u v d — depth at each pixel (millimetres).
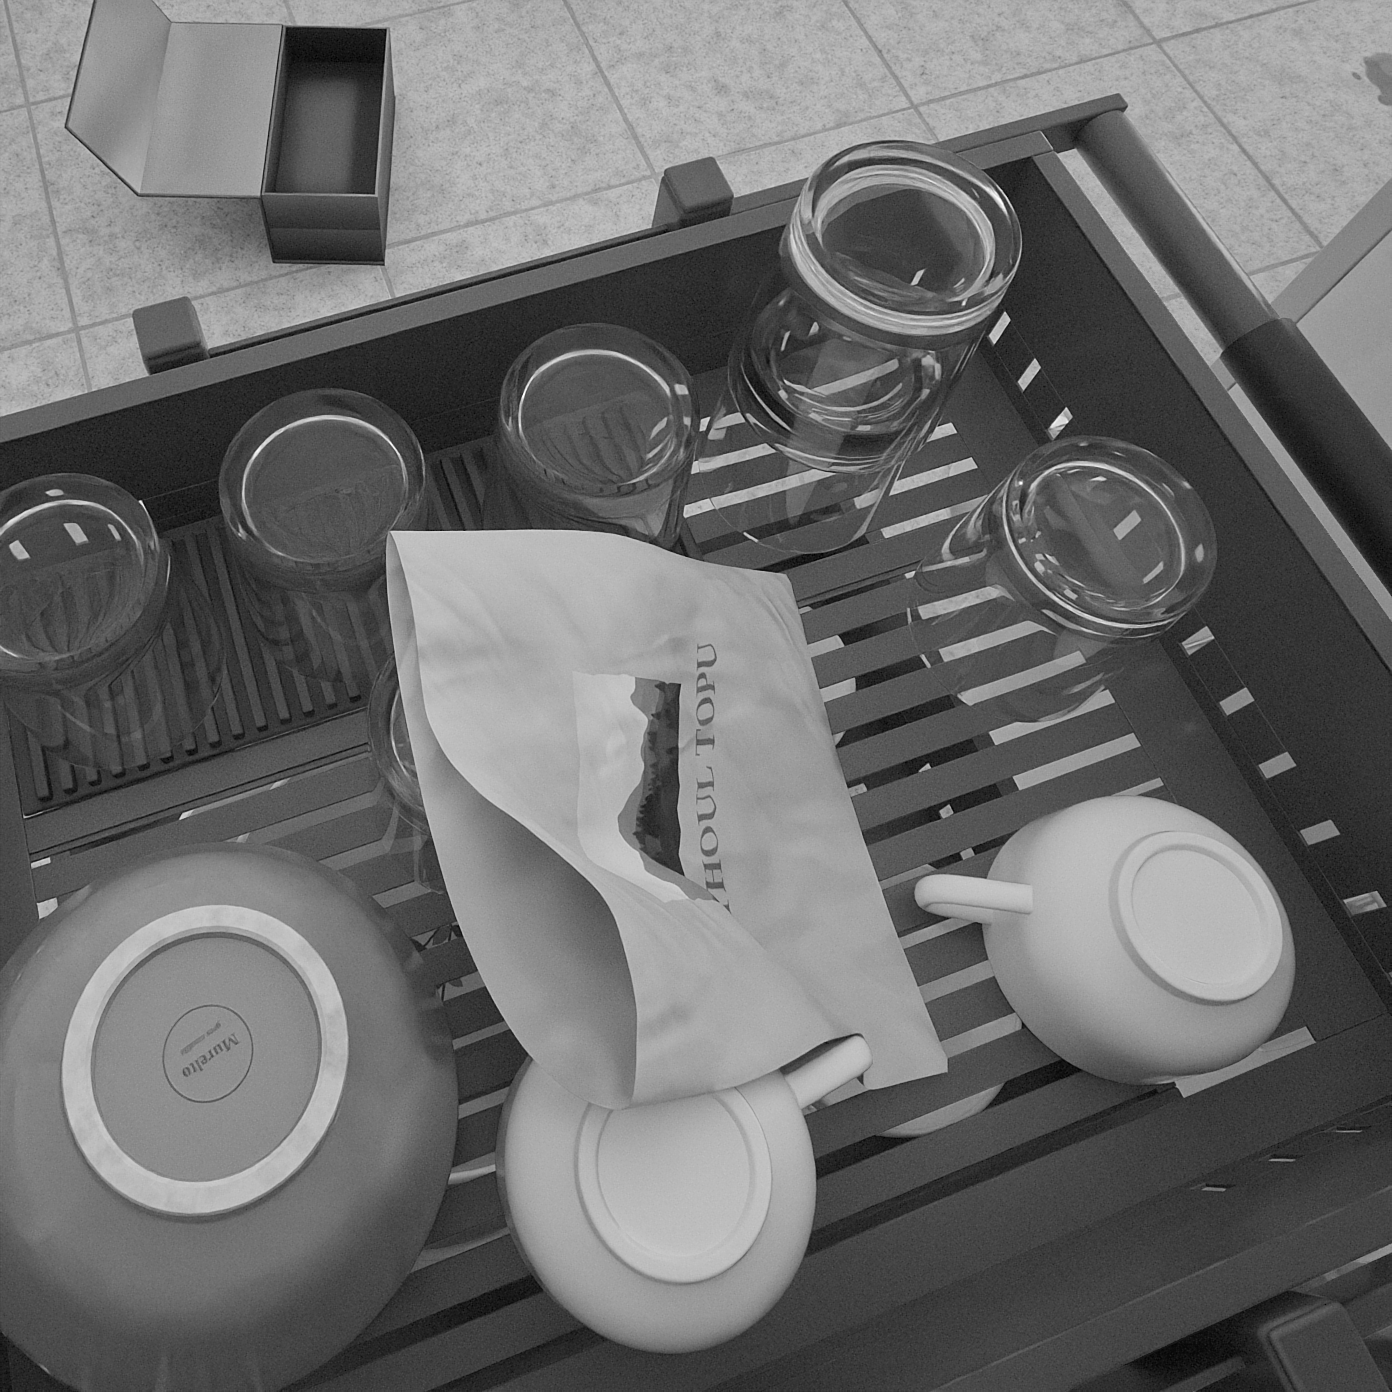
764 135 1510
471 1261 395
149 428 446
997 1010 430
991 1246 398
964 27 1597
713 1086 315
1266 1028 387
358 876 450
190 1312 300
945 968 436
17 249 1424
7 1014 332
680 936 335
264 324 1378
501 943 341
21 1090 314
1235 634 451
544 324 474
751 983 352
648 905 337
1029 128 514
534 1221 330
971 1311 354
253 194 1319
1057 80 1555
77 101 1253
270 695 477
